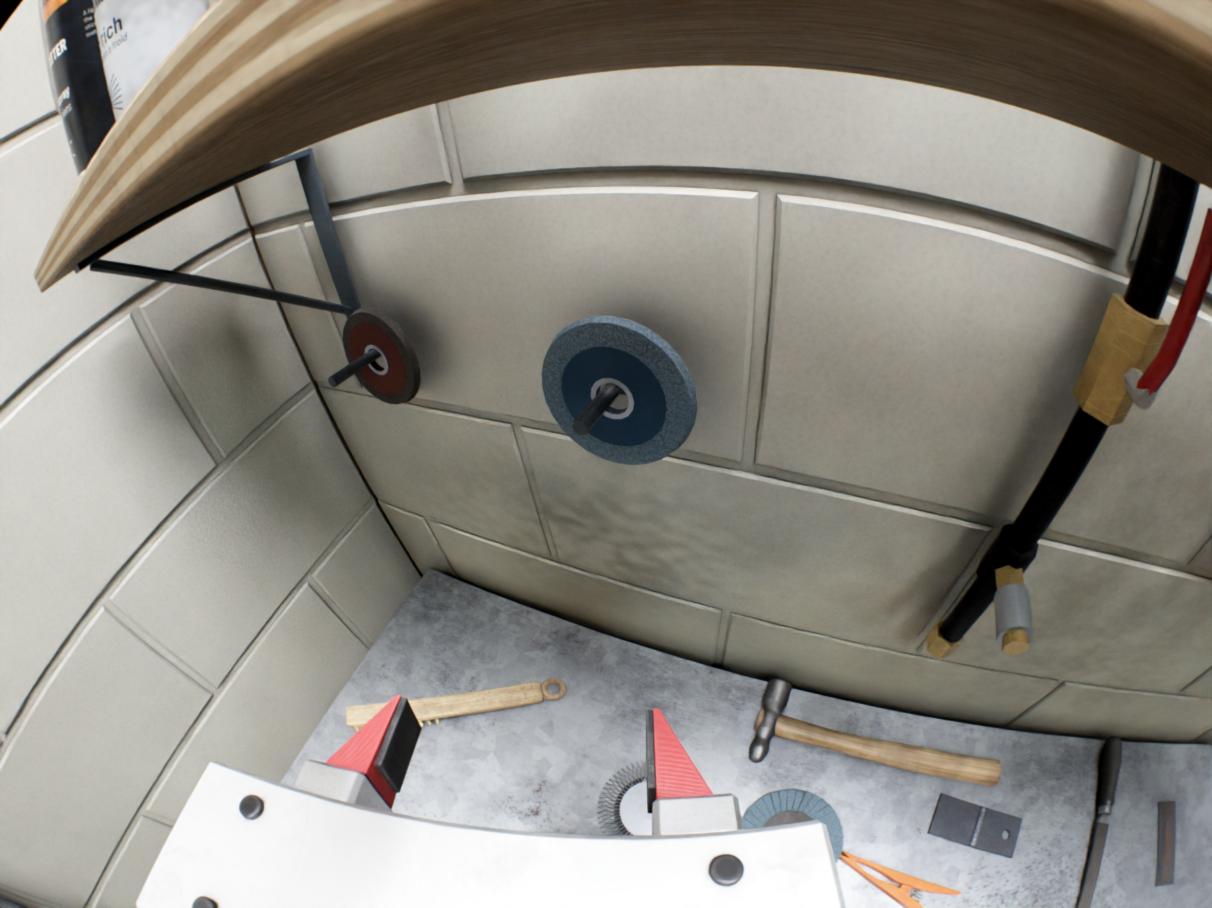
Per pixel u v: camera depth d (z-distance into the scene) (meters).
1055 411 0.222
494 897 0.062
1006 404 0.236
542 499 0.484
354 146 0.284
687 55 0.098
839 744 0.455
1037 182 0.155
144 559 0.341
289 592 0.532
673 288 0.282
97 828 0.235
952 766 0.403
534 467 0.454
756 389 0.311
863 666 0.470
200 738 0.398
